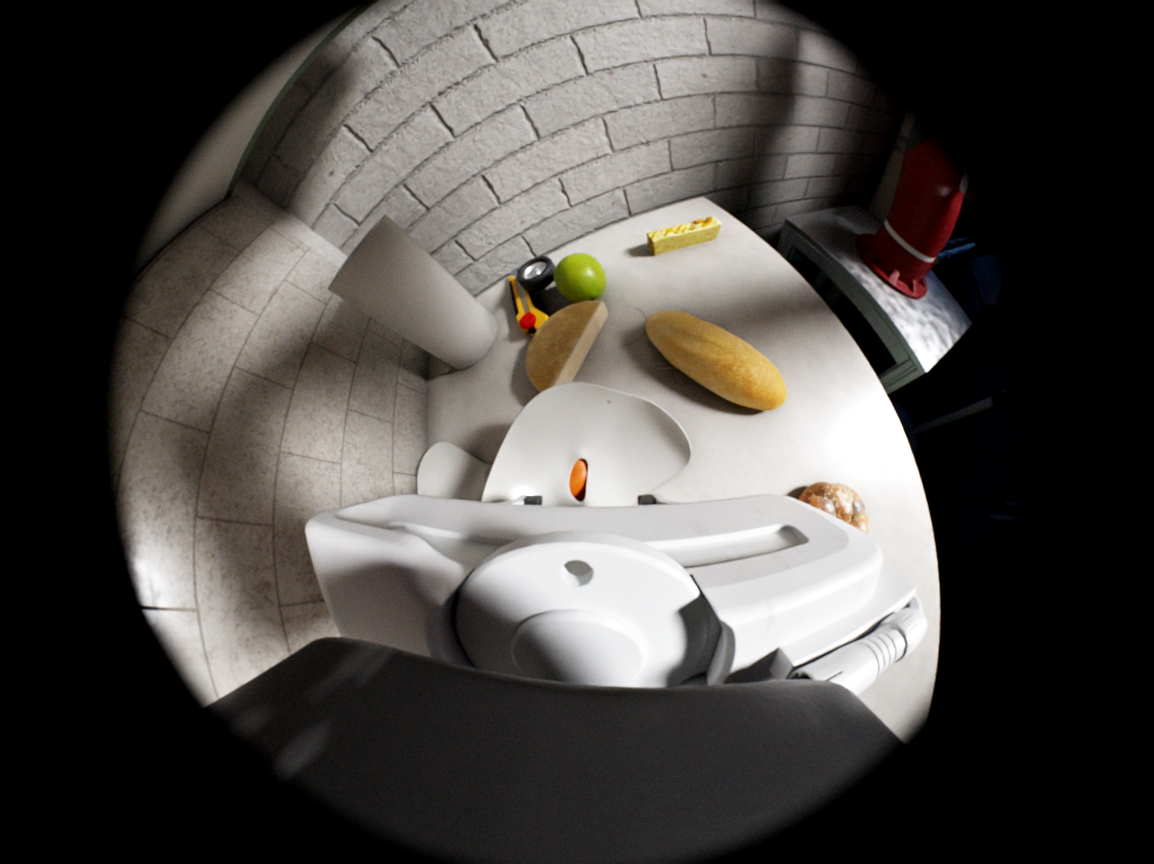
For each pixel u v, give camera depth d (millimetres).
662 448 205
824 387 172
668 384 240
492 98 145
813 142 162
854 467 141
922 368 156
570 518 87
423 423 359
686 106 170
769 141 197
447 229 315
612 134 223
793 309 201
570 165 267
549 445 205
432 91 111
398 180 207
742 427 200
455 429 334
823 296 608
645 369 253
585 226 383
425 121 146
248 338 115
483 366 348
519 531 75
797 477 166
